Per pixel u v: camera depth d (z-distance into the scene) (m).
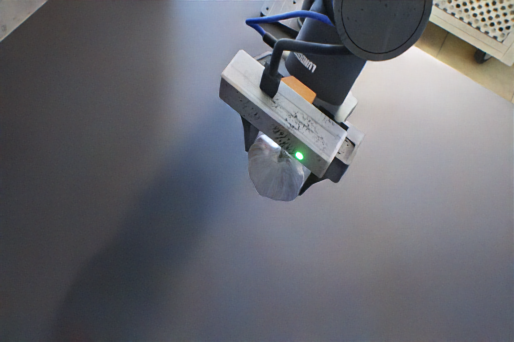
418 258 0.764
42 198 0.717
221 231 0.735
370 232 0.772
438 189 0.826
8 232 0.690
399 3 0.299
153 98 0.821
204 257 0.713
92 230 0.707
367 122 0.866
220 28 0.911
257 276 0.713
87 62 0.832
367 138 0.851
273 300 0.701
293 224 0.758
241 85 0.336
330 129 0.335
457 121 0.896
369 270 0.743
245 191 0.770
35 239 0.690
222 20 0.920
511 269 0.781
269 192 0.480
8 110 0.771
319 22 0.379
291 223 0.758
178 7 0.917
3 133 0.753
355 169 0.819
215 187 0.765
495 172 0.858
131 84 0.826
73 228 0.704
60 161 0.746
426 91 0.917
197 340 0.662
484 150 0.876
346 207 0.785
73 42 0.846
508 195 0.841
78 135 0.770
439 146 0.866
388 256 0.758
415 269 0.756
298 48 0.305
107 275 0.682
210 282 0.699
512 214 0.825
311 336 0.687
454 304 0.741
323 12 0.377
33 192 0.719
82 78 0.817
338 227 0.767
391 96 0.900
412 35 0.305
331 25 0.368
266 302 0.698
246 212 0.755
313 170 0.345
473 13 1.840
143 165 0.764
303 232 0.754
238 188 0.771
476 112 0.912
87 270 0.682
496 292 0.760
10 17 0.821
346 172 0.814
